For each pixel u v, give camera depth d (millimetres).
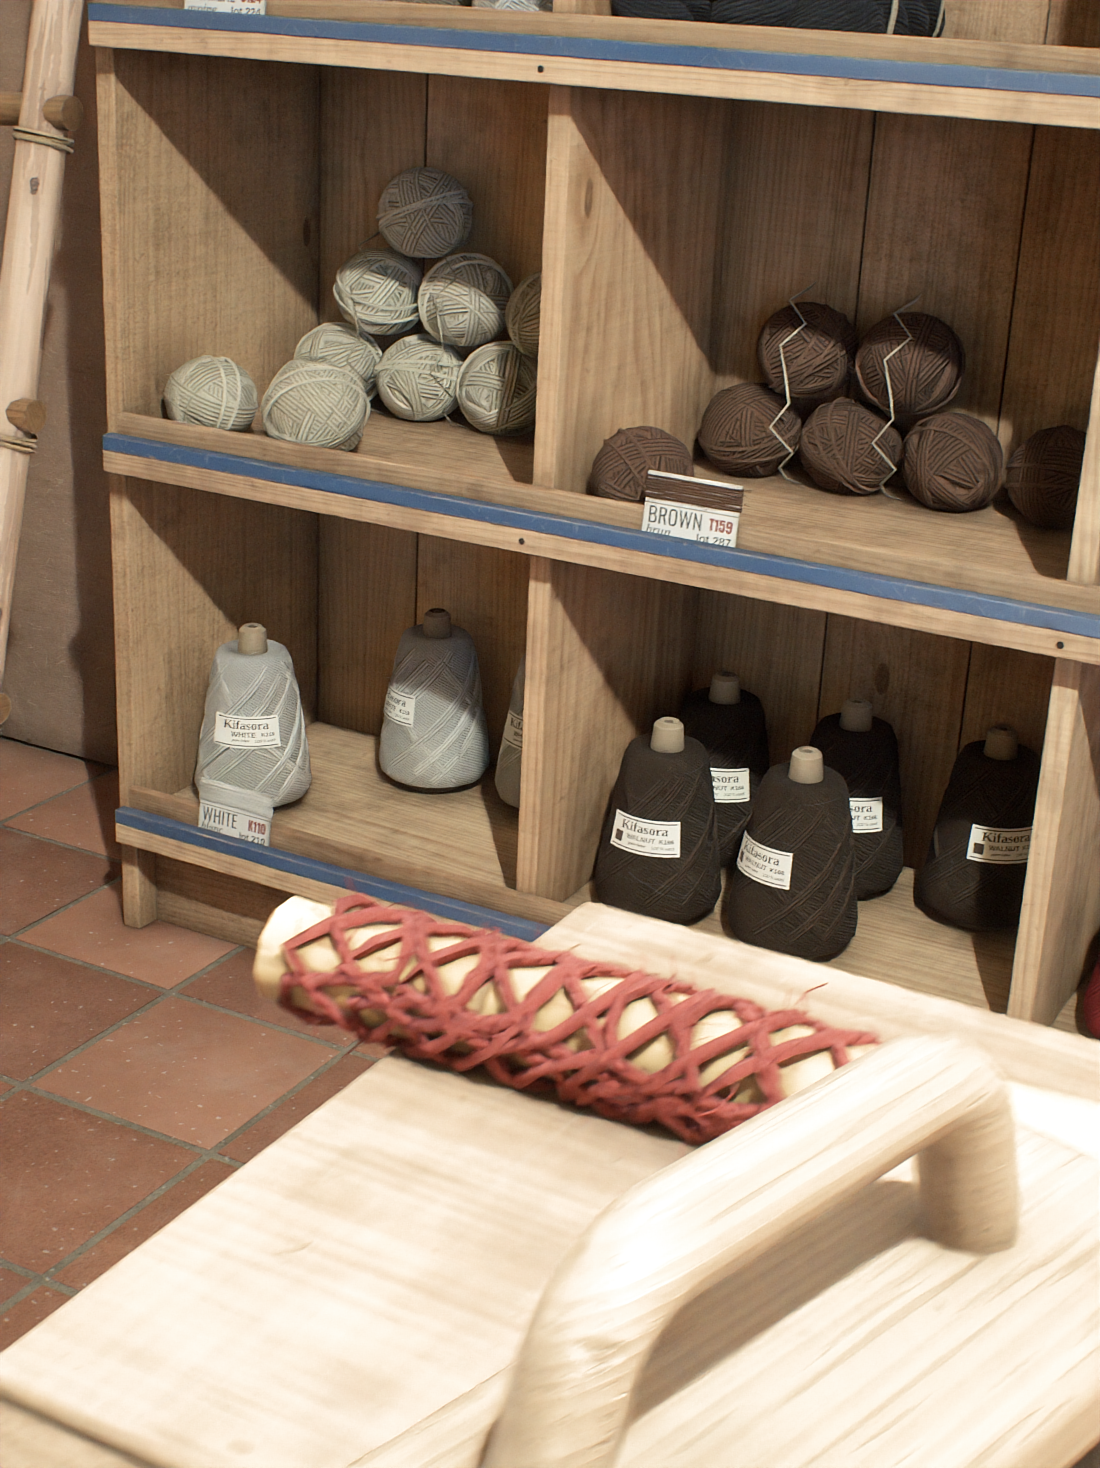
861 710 2056
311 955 430
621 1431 231
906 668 2123
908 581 1701
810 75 1609
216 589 2278
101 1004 2126
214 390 2066
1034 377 1971
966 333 1990
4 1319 1647
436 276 2145
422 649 2256
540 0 1815
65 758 2737
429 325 2172
